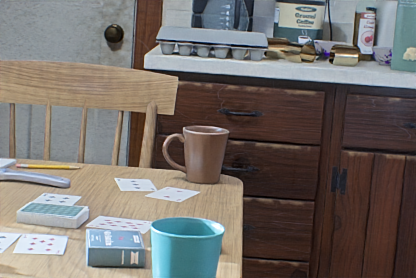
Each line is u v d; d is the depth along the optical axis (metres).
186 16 3.044
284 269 2.579
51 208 1.369
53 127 3.156
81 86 2.019
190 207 1.506
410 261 2.571
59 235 1.292
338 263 2.574
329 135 2.526
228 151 2.518
